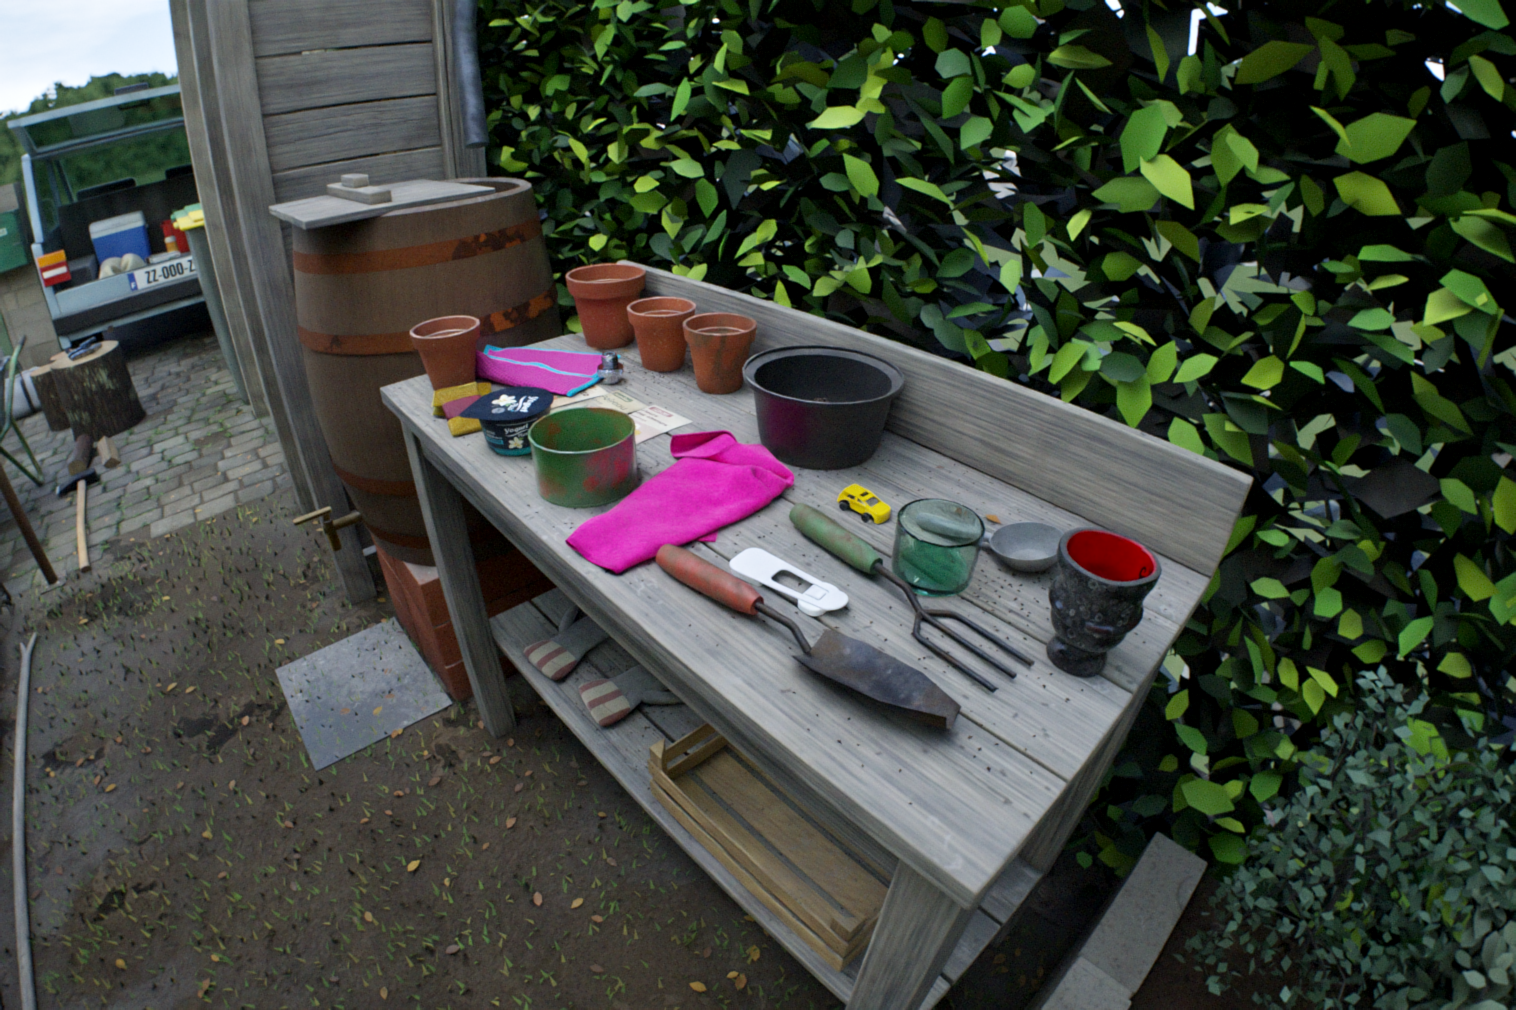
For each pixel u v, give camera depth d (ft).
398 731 4.871
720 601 2.085
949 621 2.078
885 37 2.810
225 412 9.789
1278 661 3.244
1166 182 2.087
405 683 5.298
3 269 9.247
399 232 3.517
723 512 2.494
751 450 2.759
